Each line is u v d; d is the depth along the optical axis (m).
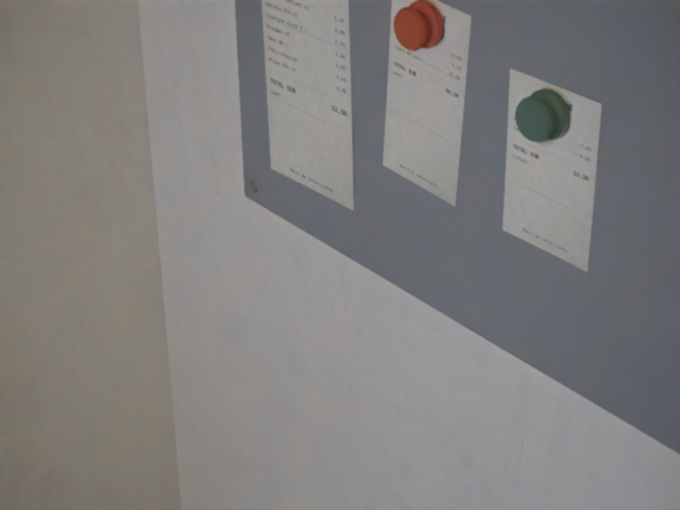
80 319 1.030
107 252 1.022
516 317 0.747
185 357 1.081
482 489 0.836
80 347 1.041
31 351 1.012
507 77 0.690
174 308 1.067
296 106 0.838
